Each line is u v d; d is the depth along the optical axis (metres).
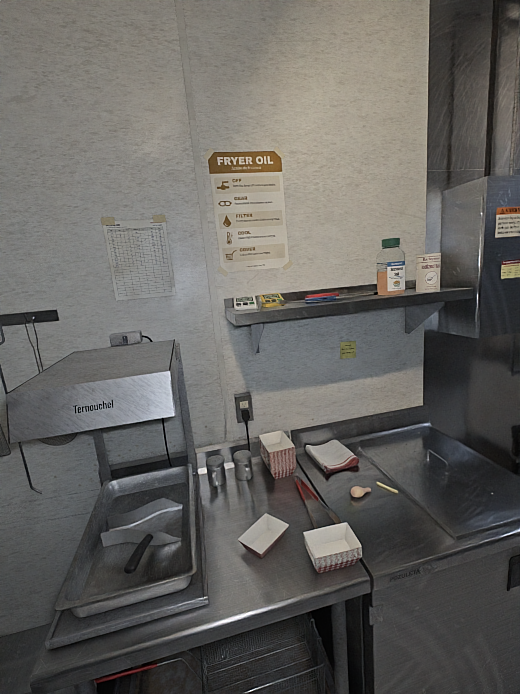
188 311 1.304
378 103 1.321
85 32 1.066
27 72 1.051
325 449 1.464
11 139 1.074
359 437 1.545
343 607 0.927
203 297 1.307
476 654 1.033
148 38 1.107
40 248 1.149
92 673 0.721
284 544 0.985
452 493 1.114
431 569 0.899
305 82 1.245
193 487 1.265
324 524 1.049
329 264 1.401
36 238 1.141
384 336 1.527
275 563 0.923
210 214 1.255
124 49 1.098
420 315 1.427
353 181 1.357
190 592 0.837
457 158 1.442
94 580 0.893
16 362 1.199
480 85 1.403
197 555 0.948
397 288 1.245
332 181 1.338
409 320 1.503
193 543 0.909
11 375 1.203
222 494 1.241
